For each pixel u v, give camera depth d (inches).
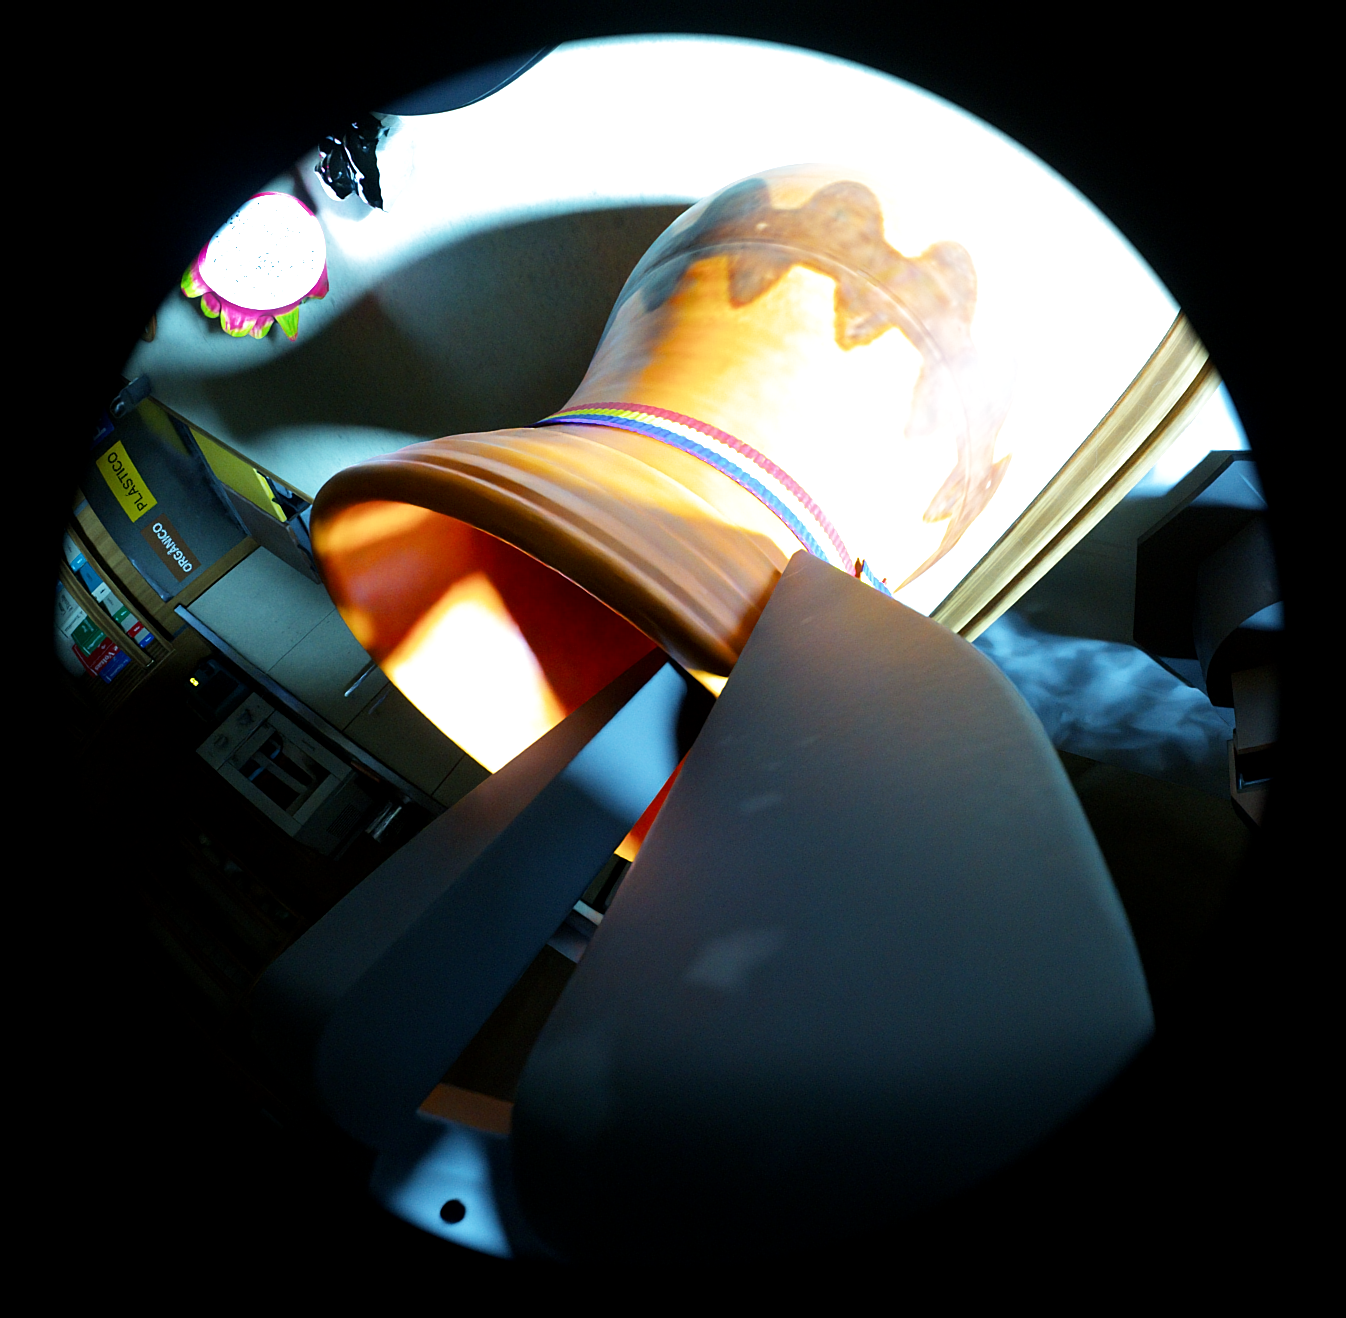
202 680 64.49
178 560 58.39
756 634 2.00
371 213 11.93
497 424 15.62
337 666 60.95
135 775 65.09
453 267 12.16
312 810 57.91
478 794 2.18
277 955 56.43
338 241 13.09
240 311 12.35
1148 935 66.50
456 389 15.36
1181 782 17.14
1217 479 10.29
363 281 13.83
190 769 72.04
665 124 7.93
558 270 11.00
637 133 8.23
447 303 13.10
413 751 57.45
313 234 12.66
